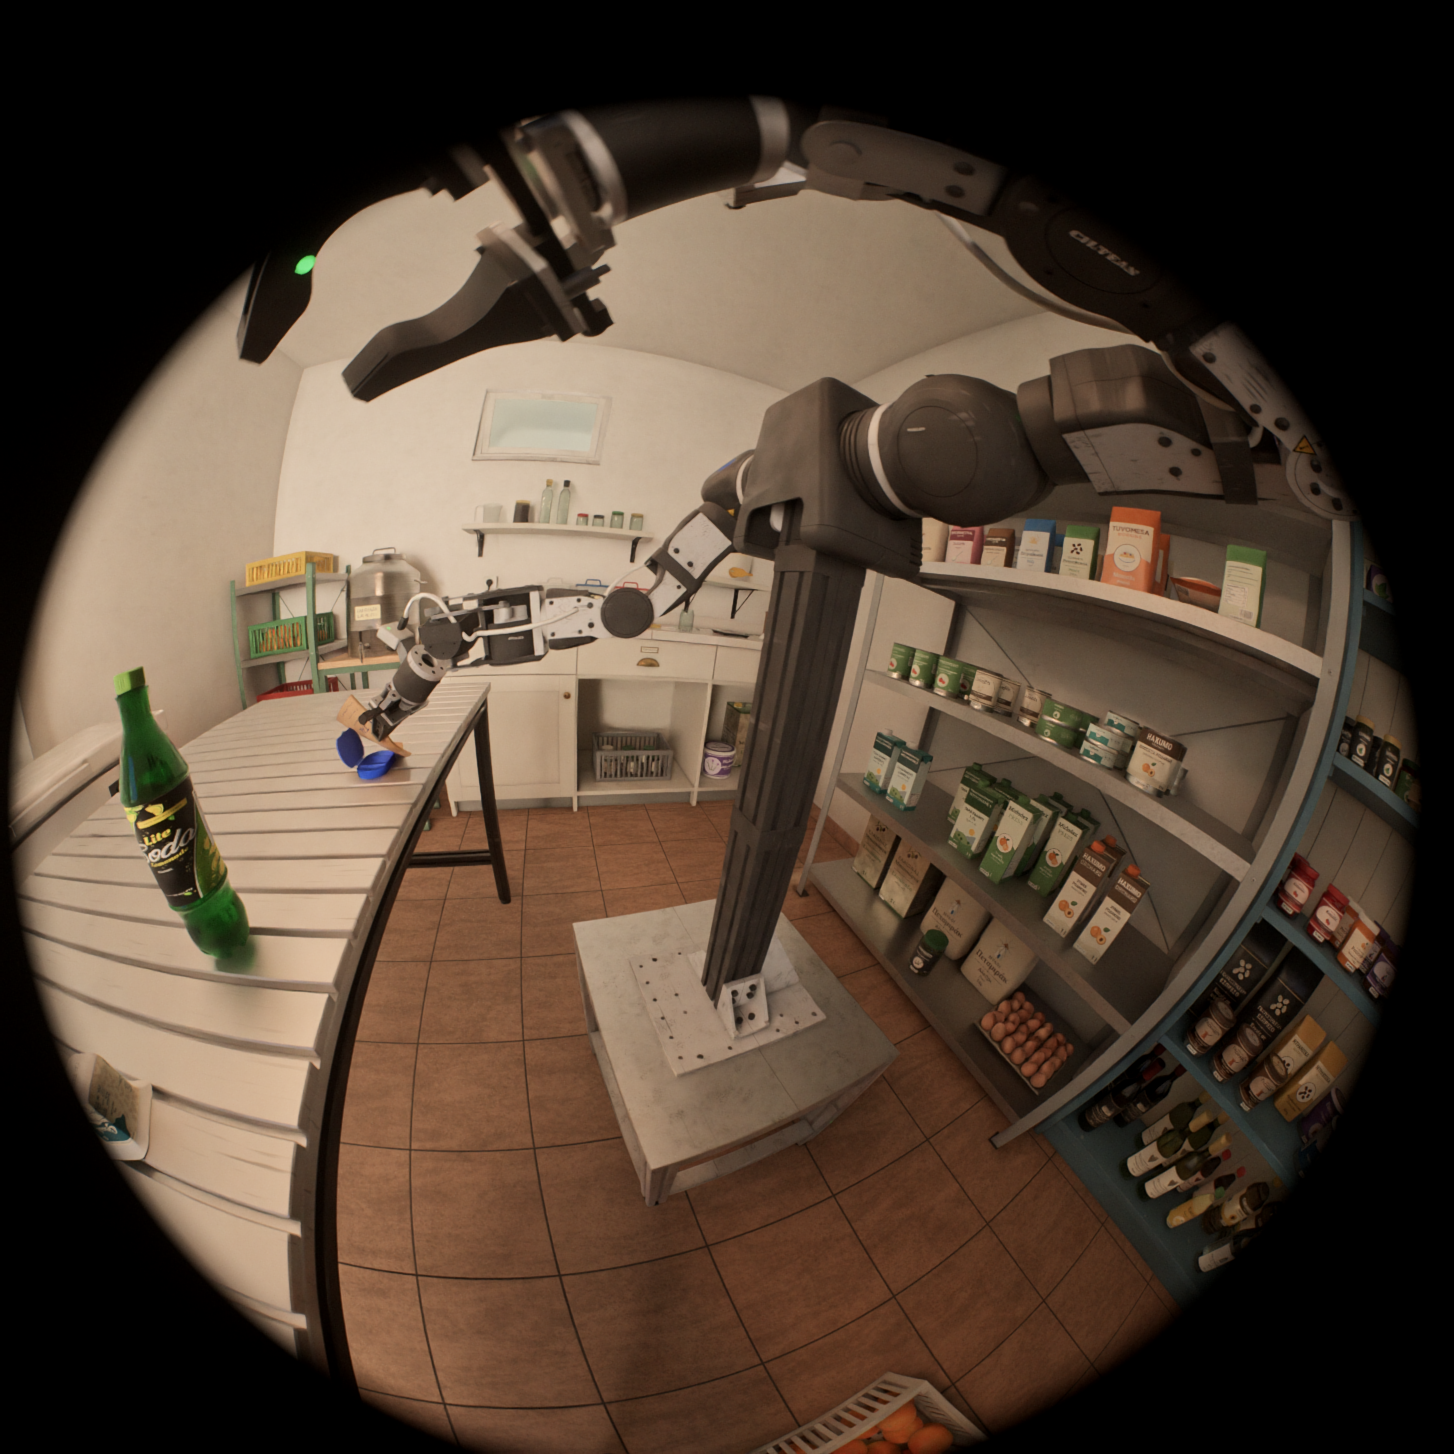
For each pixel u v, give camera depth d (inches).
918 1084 33.37
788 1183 24.13
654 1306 13.22
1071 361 2.75
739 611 91.66
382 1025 29.36
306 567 40.44
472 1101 26.09
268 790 13.89
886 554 10.54
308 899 9.29
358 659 50.62
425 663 15.88
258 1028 4.92
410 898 46.85
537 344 44.73
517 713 63.41
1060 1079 26.54
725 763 87.55
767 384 63.76
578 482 65.45
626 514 72.36
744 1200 22.57
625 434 62.90
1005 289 15.74
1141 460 3.04
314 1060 5.44
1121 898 21.43
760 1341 10.73
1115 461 3.55
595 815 76.15
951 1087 32.58
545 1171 22.26
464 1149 21.69
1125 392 2.19
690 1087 17.36
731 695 100.81
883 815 45.25
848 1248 18.07
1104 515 25.14
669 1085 17.30
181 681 26.18
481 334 2.43
